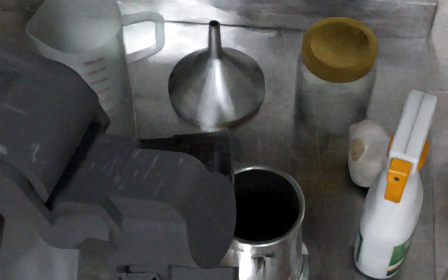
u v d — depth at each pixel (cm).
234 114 98.3
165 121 99.6
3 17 108.7
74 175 52.8
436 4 100.7
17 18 108.6
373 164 90.4
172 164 50.7
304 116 99.6
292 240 79.9
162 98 101.4
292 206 84.3
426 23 103.3
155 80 102.8
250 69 100.1
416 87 101.6
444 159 129.2
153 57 104.7
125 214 52.0
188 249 50.5
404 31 104.8
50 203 52.0
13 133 48.5
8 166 48.8
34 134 48.9
